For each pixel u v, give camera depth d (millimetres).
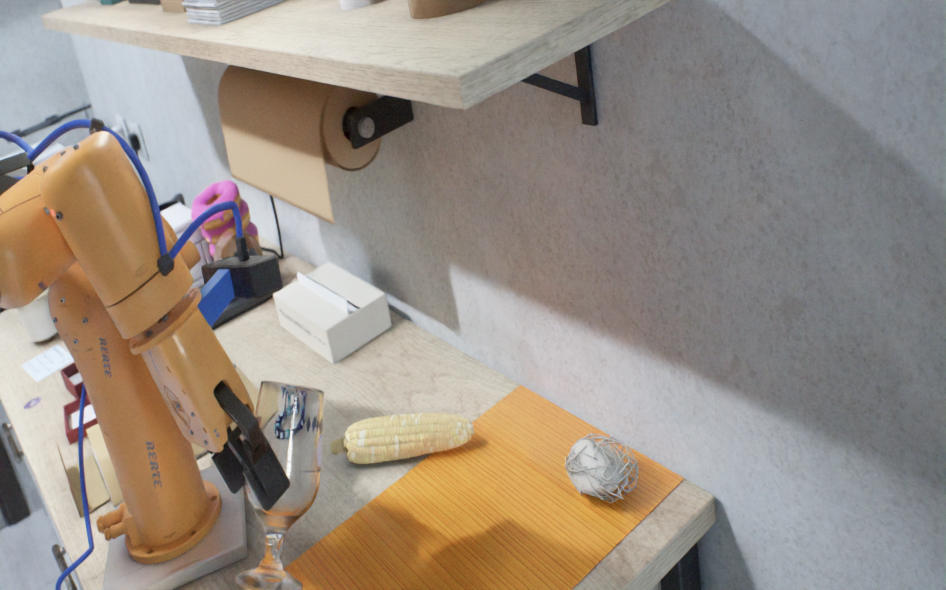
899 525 766
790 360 808
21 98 2826
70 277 941
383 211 1402
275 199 1792
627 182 912
